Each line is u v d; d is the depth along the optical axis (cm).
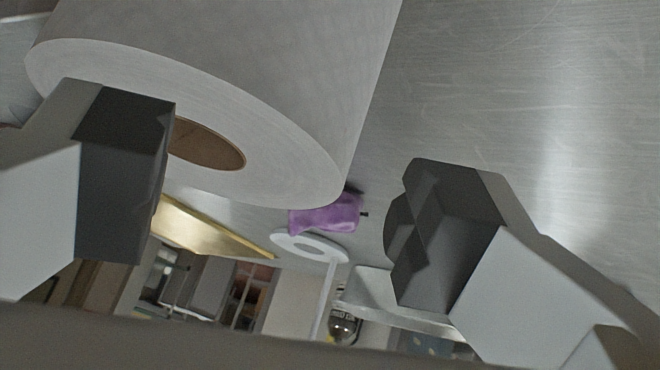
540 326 7.0
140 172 6.4
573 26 41.6
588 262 85.6
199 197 119.9
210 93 16.7
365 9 19.8
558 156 59.4
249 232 136.2
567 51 44.2
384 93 58.3
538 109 52.6
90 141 6.2
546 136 56.5
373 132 67.2
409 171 8.7
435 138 63.9
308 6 17.7
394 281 8.4
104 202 6.6
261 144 19.2
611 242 76.0
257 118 17.4
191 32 15.9
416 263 7.8
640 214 65.9
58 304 405.3
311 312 321.9
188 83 16.6
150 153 6.3
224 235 141.5
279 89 16.6
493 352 7.6
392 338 293.6
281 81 16.7
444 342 369.8
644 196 61.7
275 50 16.8
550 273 6.8
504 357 7.5
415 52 50.3
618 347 5.7
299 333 318.8
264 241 140.4
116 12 16.1
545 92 49.9
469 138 61.6
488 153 63.4
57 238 6.5
